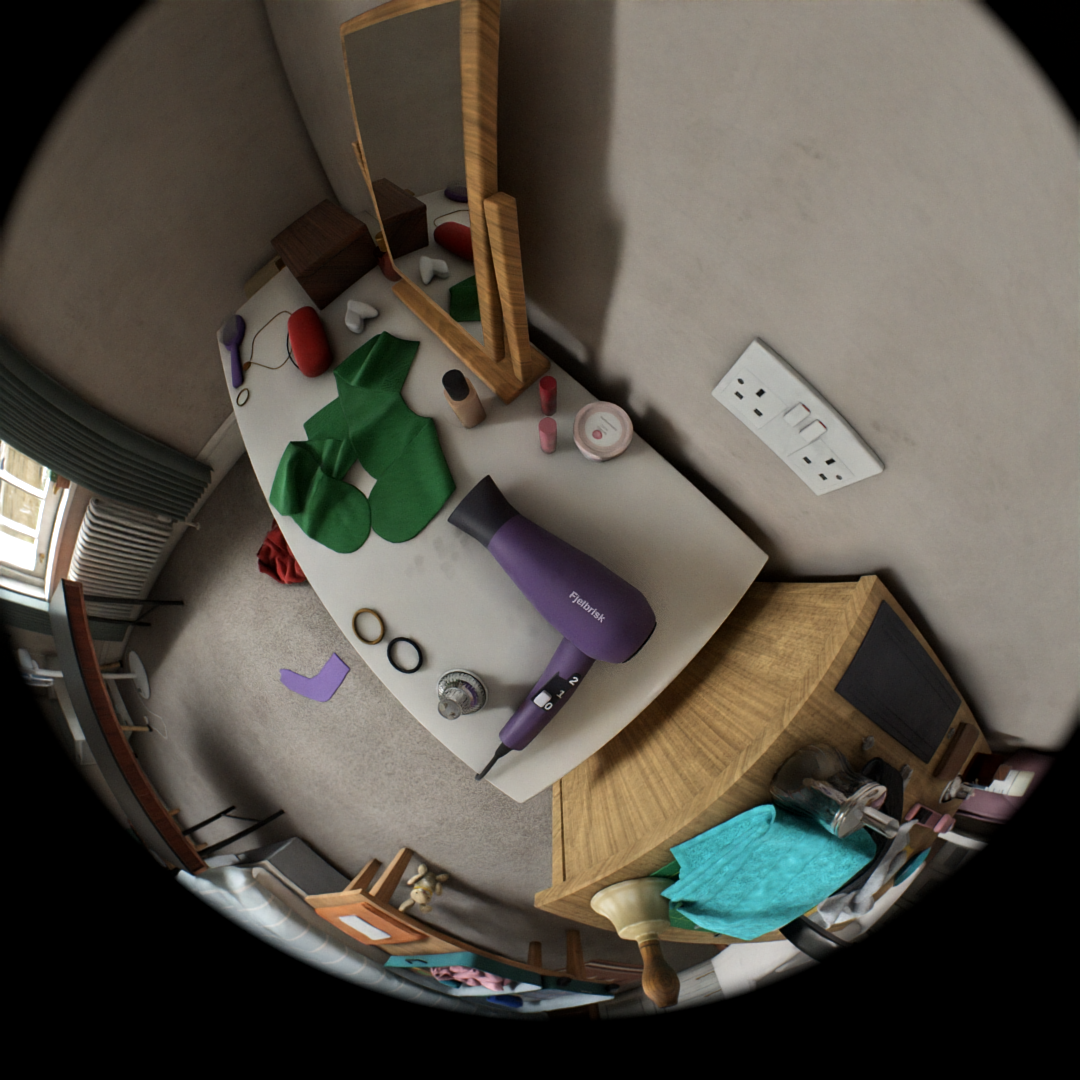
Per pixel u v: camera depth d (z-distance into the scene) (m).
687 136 0.150
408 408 0.435
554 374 0.460
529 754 0.279
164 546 0.866
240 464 1.131
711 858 0.104
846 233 0.123
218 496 1.066
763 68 0.086
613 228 0.253
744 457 0.334
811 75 0.073
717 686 0.317
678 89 0.127
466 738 0.284
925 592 0.195
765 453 0.303
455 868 0.513
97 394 0.390
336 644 0.904
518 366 0.398
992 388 0.087
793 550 0.367
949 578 0.161
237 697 0.719
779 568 0.426
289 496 0.358
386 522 0.377
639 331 0.329
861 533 0.247
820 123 0.090
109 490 0.475
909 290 0.111
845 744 0.155
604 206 0.241
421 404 0.440
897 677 0.172
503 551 0.324
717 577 0.365
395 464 0.403
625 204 0.226
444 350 0.472
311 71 0.320
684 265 0.231
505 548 0.323
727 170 0.150
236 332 0.475
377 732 0.785
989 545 0.113
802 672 0.224
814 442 0.230
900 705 0.157
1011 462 0.085
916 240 0.091
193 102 0.224
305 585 0.975
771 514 0.359
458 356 0.455
